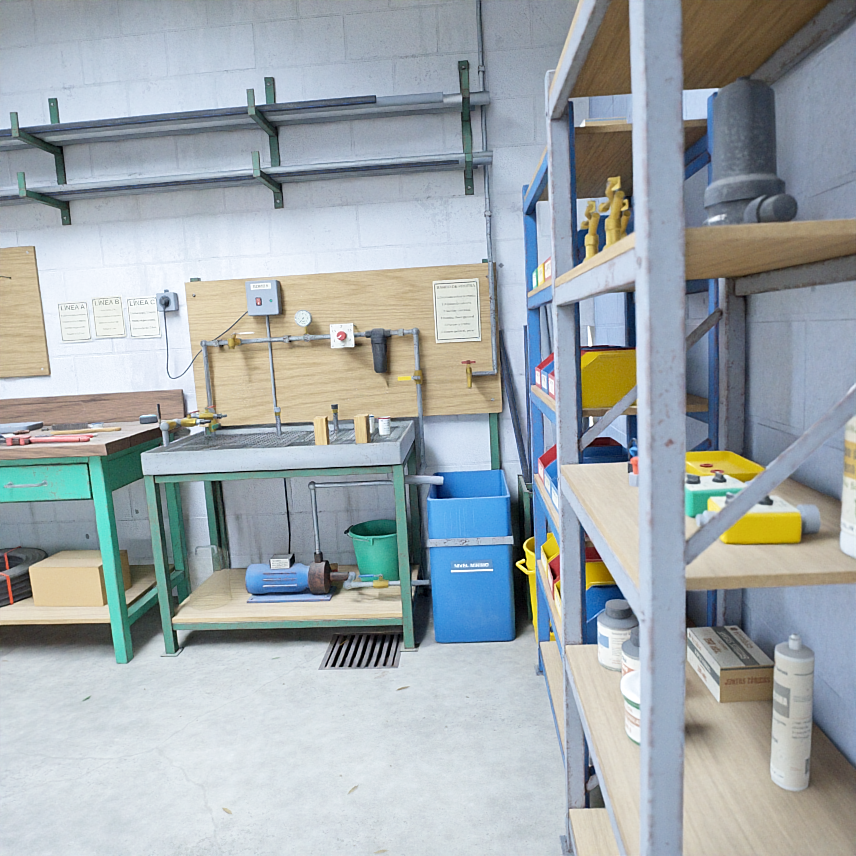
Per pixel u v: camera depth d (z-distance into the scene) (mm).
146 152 2910
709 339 1397
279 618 2549
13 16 2856
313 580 2660
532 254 2098
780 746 935
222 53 2832
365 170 2726
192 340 2966
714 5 905
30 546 3212
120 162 2923
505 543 2483
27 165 2947
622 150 1509
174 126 2752
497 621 2533
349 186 2884
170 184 2771
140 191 2842
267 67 2832
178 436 3091
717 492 934
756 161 758
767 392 1245
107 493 2448
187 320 3008
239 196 2915
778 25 976
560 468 1365
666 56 615
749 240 679
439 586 2525
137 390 3069
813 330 1064
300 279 2900
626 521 947
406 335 2910
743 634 1269
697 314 1604
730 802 919
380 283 2883
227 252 2954
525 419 2990
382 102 2638
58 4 2839
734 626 1304
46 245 2995
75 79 2882
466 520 2482
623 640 1282
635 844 855
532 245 2094
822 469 1057
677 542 681
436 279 2868
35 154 2938
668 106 621
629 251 706
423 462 2939
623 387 1461
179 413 3029
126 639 2525
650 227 638
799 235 670
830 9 901
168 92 2868
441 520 2488
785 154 1125
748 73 1168
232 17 2809
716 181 792
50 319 3044
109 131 2767
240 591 2824
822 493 1031
